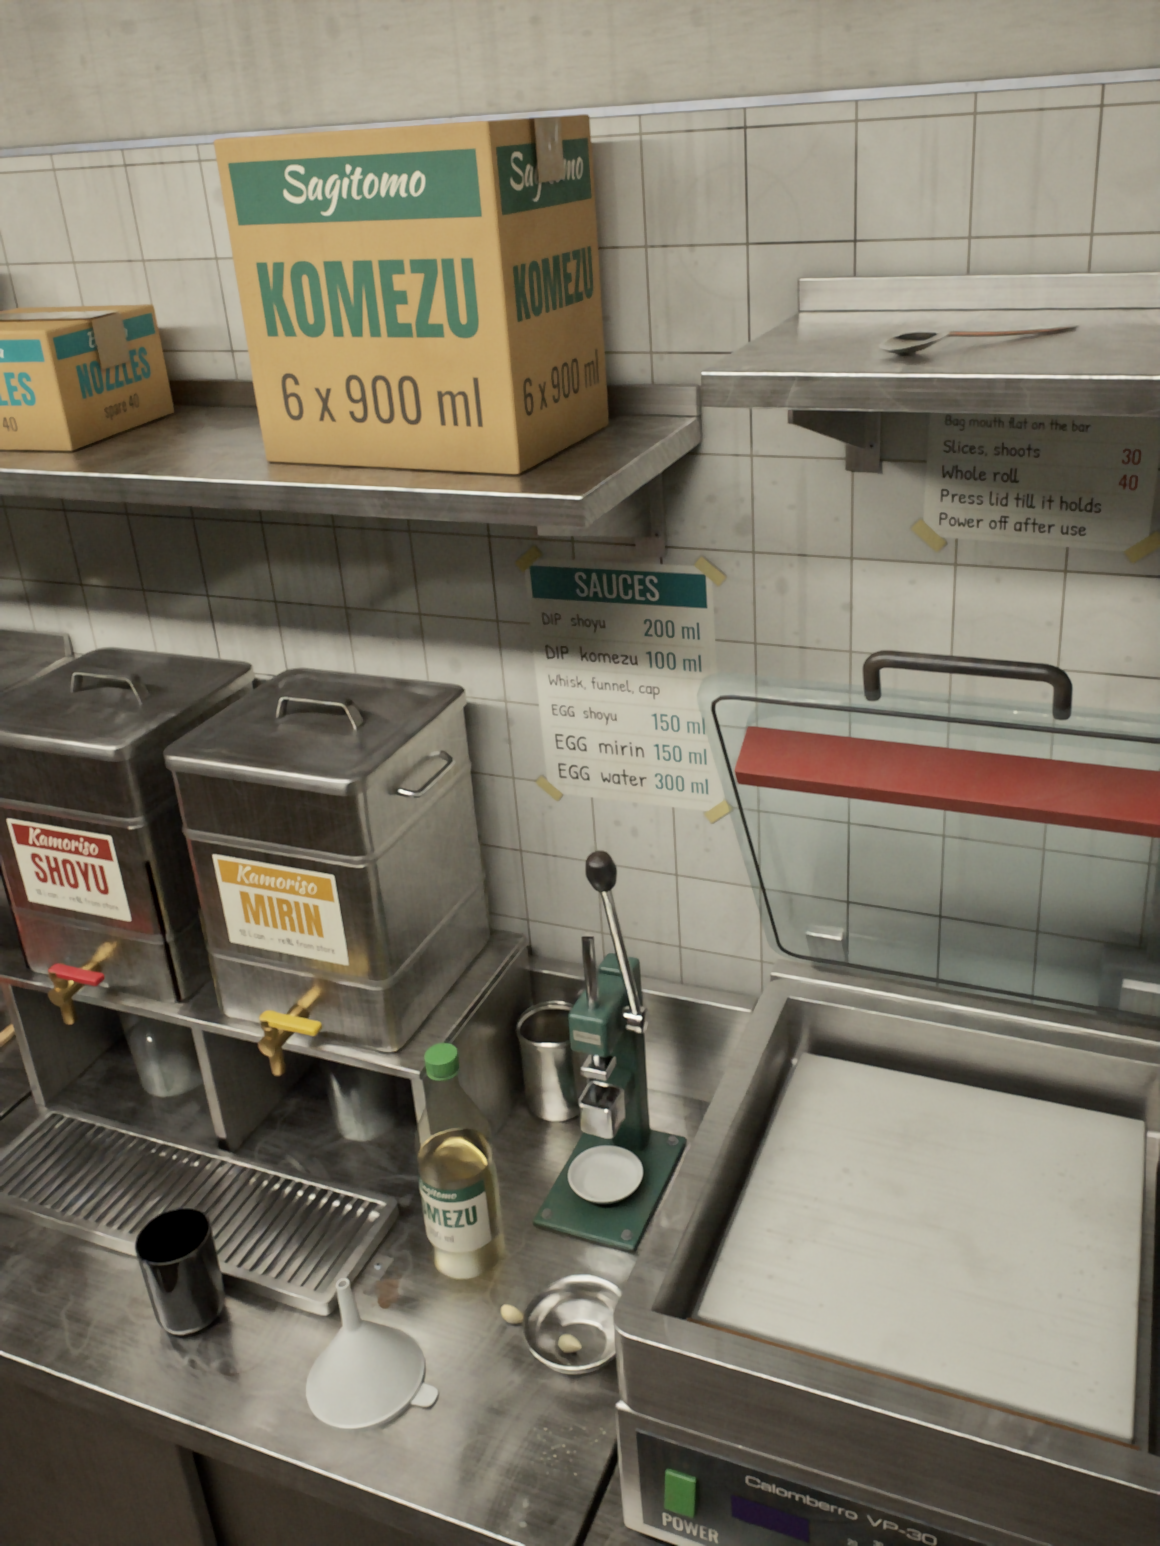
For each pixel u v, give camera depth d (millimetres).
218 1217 1463
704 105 1186
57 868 1496
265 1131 1610
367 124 1313
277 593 1590
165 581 1650
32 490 1267
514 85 1247
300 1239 1422
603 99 1221
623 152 1230
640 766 1489
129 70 1394
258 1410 1258
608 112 1220
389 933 1366
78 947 1539
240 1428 1241
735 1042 1556
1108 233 1105
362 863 1317
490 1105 1555
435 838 1440
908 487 1252
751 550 1338
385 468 1175
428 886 1435
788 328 1129
